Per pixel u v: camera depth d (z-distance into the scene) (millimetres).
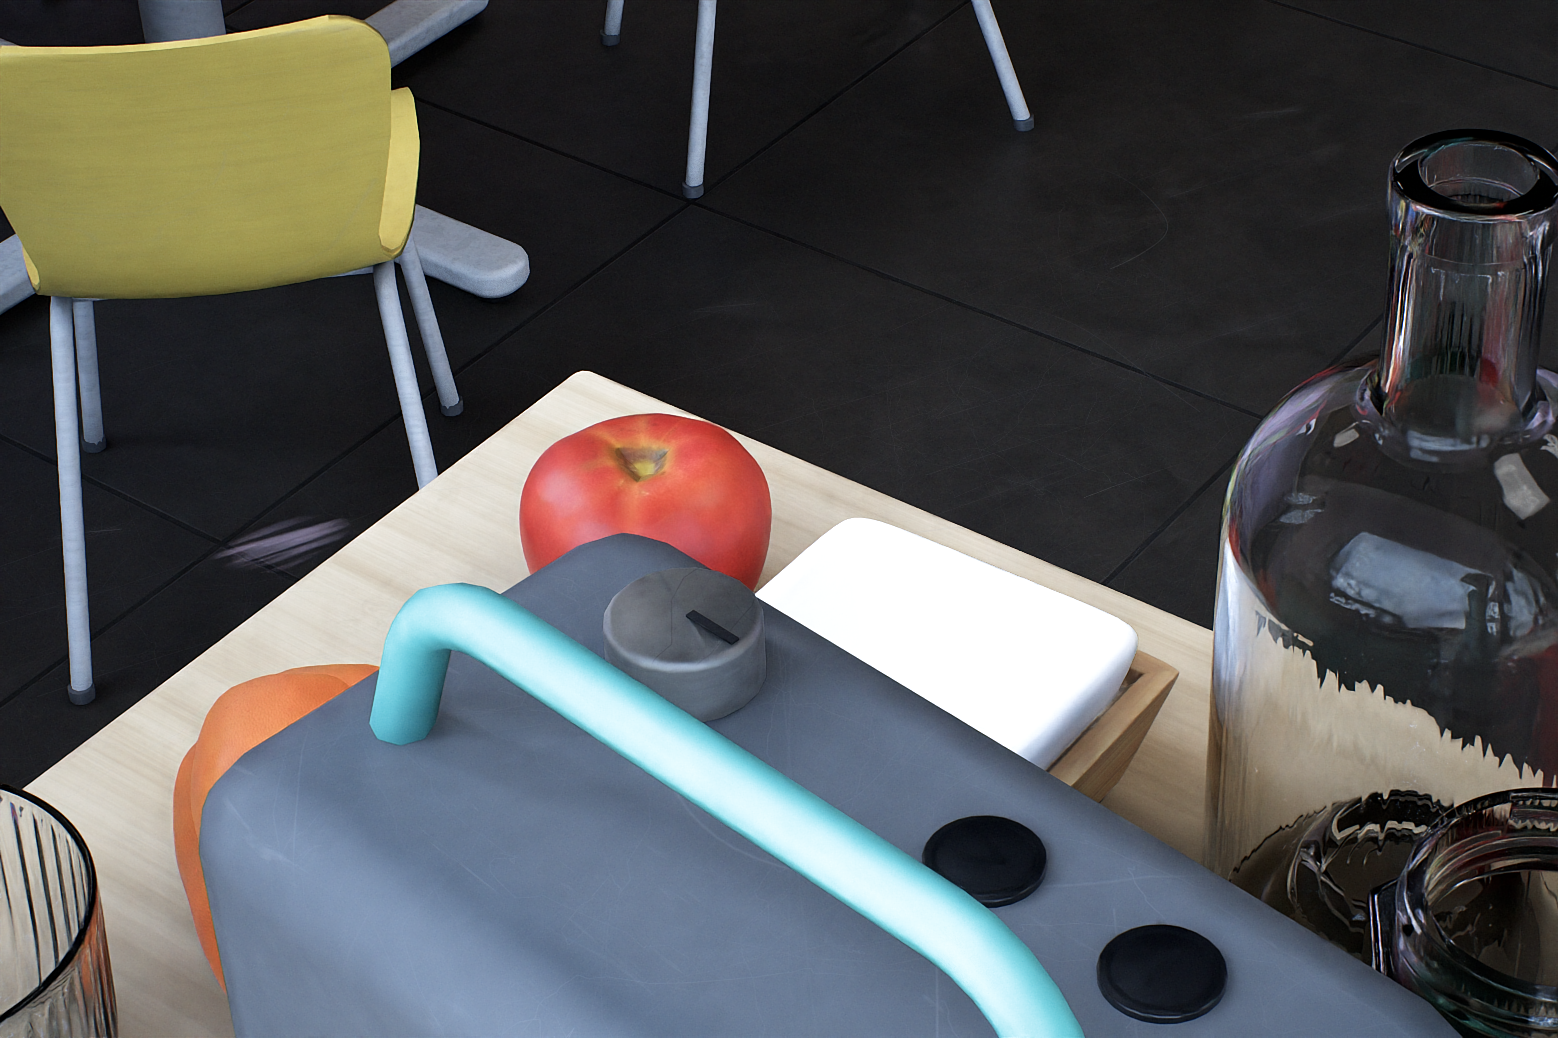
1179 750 825
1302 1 3240
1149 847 585
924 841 586
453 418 2746
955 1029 550
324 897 589
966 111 3101
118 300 2905
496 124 3115
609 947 568
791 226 2957
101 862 809
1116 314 2828
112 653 2523
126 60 2155
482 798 599
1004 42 3199
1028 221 2948
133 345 2849
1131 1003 551
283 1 3320
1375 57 3150
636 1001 558
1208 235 2919
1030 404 2730
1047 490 2638
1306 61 3149
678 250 2933
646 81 3167
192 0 2917
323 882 590
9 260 2889
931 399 2741
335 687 749
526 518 840
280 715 734
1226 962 560
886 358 2790
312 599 886
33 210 2249
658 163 3049
